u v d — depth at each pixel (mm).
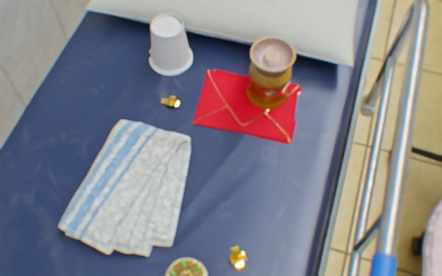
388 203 553
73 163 826
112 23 990
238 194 795
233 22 895
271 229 764
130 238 737
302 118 871
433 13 2096
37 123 869
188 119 871
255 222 770
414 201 1652
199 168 822
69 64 937
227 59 940
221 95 895
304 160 828
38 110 882
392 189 561
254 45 811
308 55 886
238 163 826
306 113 877
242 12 890
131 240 736
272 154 834
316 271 790
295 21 879
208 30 915
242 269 731
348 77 921
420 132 1791
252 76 826
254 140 848
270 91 831
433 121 1815
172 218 766
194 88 906
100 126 864
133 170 788
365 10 1007
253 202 788
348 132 924
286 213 778
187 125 865
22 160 831
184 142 818
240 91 899
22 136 856
